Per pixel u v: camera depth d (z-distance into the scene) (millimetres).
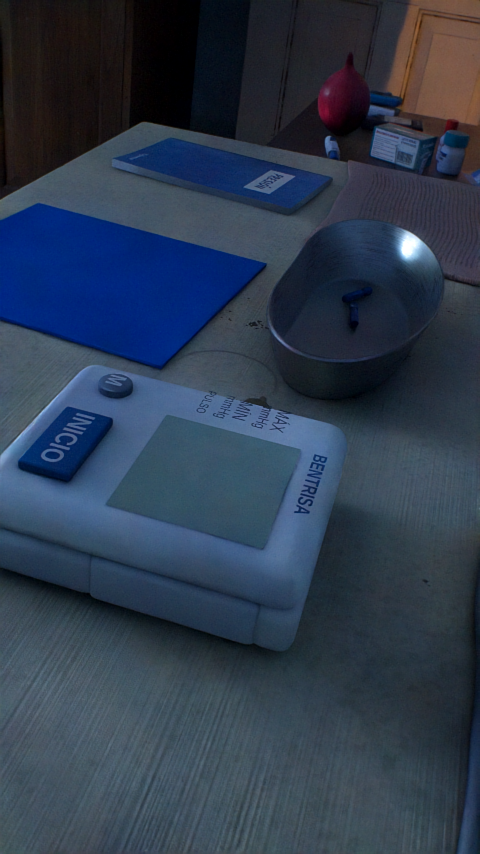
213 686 295
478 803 262
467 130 1321
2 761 260
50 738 269
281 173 821
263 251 658
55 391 446
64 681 289
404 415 471
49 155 2310
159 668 299
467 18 2157
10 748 265
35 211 661
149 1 2119
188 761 269
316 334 541
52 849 239
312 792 265
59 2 2080
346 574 353
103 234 638
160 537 294
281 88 2378
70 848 240
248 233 688
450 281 654
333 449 353
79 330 501
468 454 445
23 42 2160
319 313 569
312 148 1103
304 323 552
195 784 262
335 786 268
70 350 485
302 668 307
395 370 515
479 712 293
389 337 551
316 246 590
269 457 339
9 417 420
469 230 756
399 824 259
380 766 276
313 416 457
